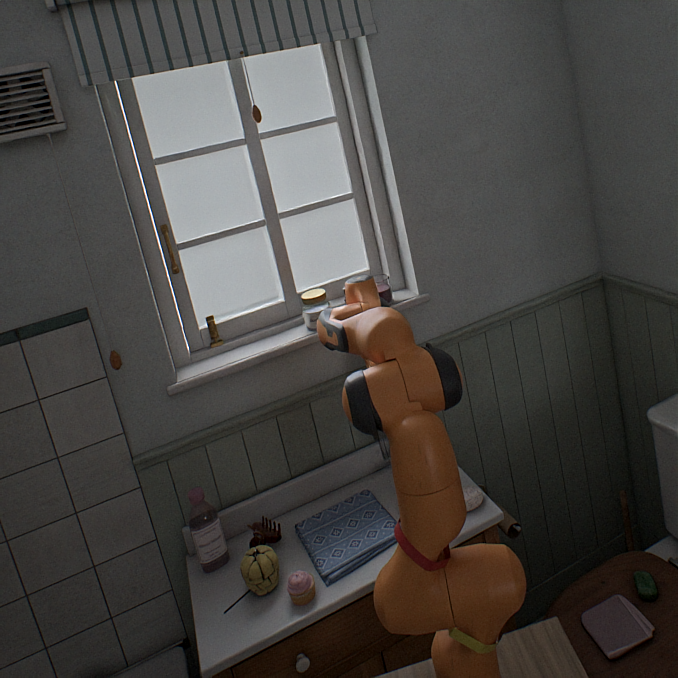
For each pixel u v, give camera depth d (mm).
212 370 1545
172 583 1532
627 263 1914
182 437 1526
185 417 1532
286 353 1611
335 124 1805
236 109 1654
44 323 1381
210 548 1444
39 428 1394
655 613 1475
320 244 1811
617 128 1809
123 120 1513
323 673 1321
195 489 1455
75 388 1419
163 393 1507
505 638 1236
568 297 1971
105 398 1446
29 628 1411
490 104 1823
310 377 1656
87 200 1412
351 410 1027
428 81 1737
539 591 2003
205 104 1621
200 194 1632
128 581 1493
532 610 1997
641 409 2003
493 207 1851
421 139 1740
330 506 1602
